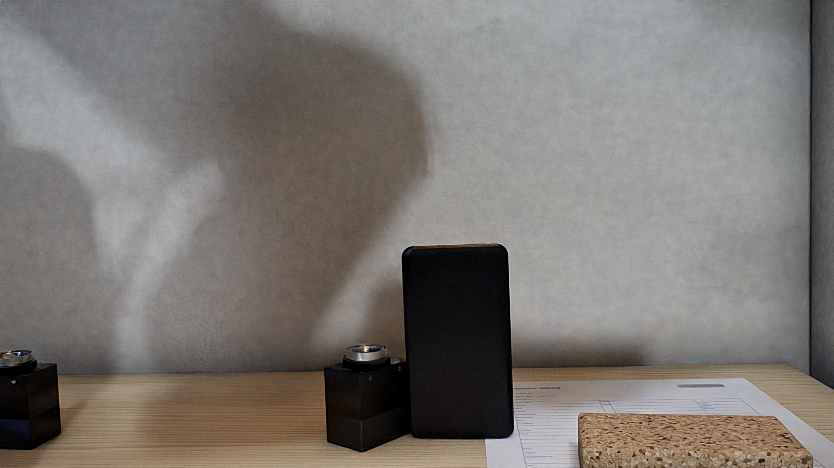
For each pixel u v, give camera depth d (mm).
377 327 681
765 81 646
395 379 497
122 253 690
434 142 667
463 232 671
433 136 666
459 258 484
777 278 657
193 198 683
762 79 646
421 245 491
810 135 648
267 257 683
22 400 497
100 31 677
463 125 664
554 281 669
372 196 673
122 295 693
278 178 677
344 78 667
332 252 679
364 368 485
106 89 681
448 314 487
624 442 396
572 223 664
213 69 674
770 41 644
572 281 668
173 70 676
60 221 692
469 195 668
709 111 651
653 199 659
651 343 668
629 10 649
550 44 655
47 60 682
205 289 688
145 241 688
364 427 477
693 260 660
